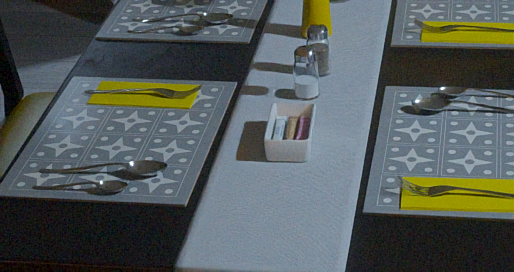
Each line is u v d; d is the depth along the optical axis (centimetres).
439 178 178.2
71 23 428.7
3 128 264.1
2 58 274.8
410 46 218.7
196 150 188.7
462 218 170.0
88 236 170.2
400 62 213.6
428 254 163.2
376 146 187.6
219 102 202.2
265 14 233.9
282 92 205.3
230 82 208.4
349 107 199.7
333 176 181.1
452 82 206.2
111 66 216.9
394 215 171.4
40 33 422.4
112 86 208.2
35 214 175.7
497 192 173.3
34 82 389.6
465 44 217.7
